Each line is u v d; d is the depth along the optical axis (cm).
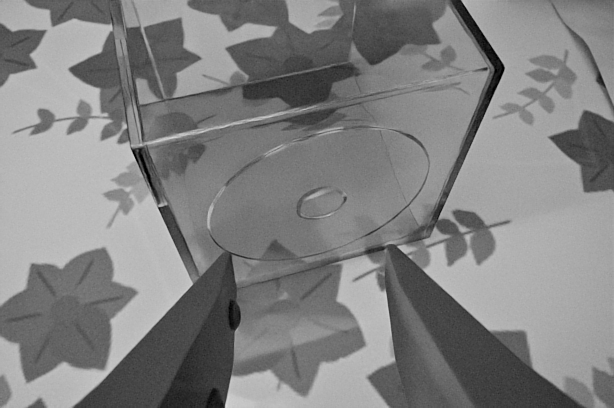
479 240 17.4
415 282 8.9
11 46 21.9
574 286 16.6
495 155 19.1
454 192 18.3
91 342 15.6
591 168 18.9
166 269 16.8
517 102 20.4
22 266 16.8
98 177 18.6
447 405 7.3
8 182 18.5
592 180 18.6
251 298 16.3
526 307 16.2
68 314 16.0
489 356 7.1
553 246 17.3
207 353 8.4
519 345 15.6
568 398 6.3
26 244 17.2
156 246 17.2
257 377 15.1
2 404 14.7
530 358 15.4
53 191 18.3
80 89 20.7
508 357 7.1
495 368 6.9
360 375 15.1
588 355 15.5
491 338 7.5
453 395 7.0
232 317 9.7
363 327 15.9
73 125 19.8
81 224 17.6
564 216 17.9
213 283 9.2
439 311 8.1
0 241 17.3
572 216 17.9
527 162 19.0
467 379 6.7
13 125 19.8
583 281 16.7
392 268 9.6
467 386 6.6
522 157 19.1
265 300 16.3
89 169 18.8
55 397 14.8
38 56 21.6
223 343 9.2
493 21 22.8
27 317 16.0
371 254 17.1
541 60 21.6
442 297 8.5
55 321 15.9
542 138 19.6
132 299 16.3
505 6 23.3
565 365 15.3
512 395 6.4
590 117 20.1
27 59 21.5
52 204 18.0
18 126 19.8
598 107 20.3
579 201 18.2
